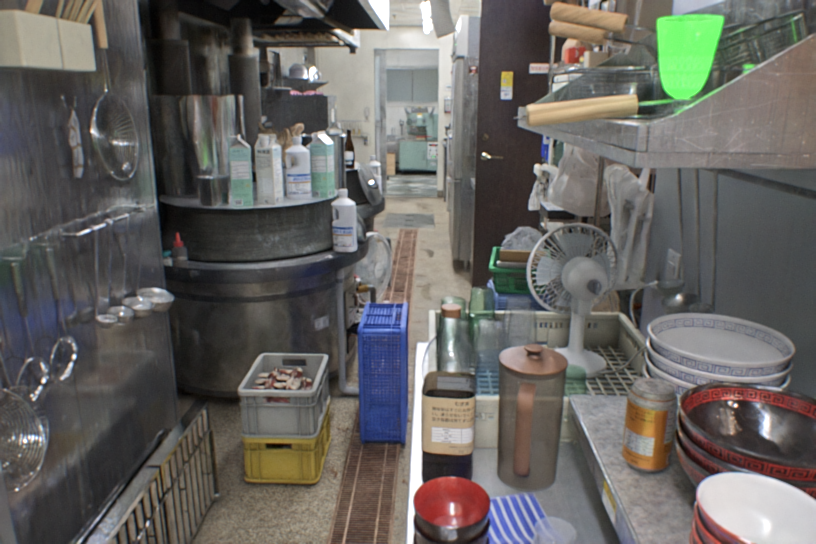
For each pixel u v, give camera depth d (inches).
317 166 117.74
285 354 104.85
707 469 29.23
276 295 111.45
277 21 232.42
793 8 38.99
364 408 105.12
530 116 29.72
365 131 357.15
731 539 23.37
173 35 133.19
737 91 24.41
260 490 94.50
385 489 95.16
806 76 24.18
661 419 33.83
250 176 108.59
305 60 397.58
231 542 83.42
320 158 117.17
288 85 263.34
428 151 456.59
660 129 24.89
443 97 350.92
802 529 25.18
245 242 110.50
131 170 73.75
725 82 33.80
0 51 51.42
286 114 241.72
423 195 371.83
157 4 130.57
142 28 136.82
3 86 53.65
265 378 100.80
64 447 63.48
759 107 24.55
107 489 72.20
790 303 39.91
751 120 24.69
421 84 468.63
